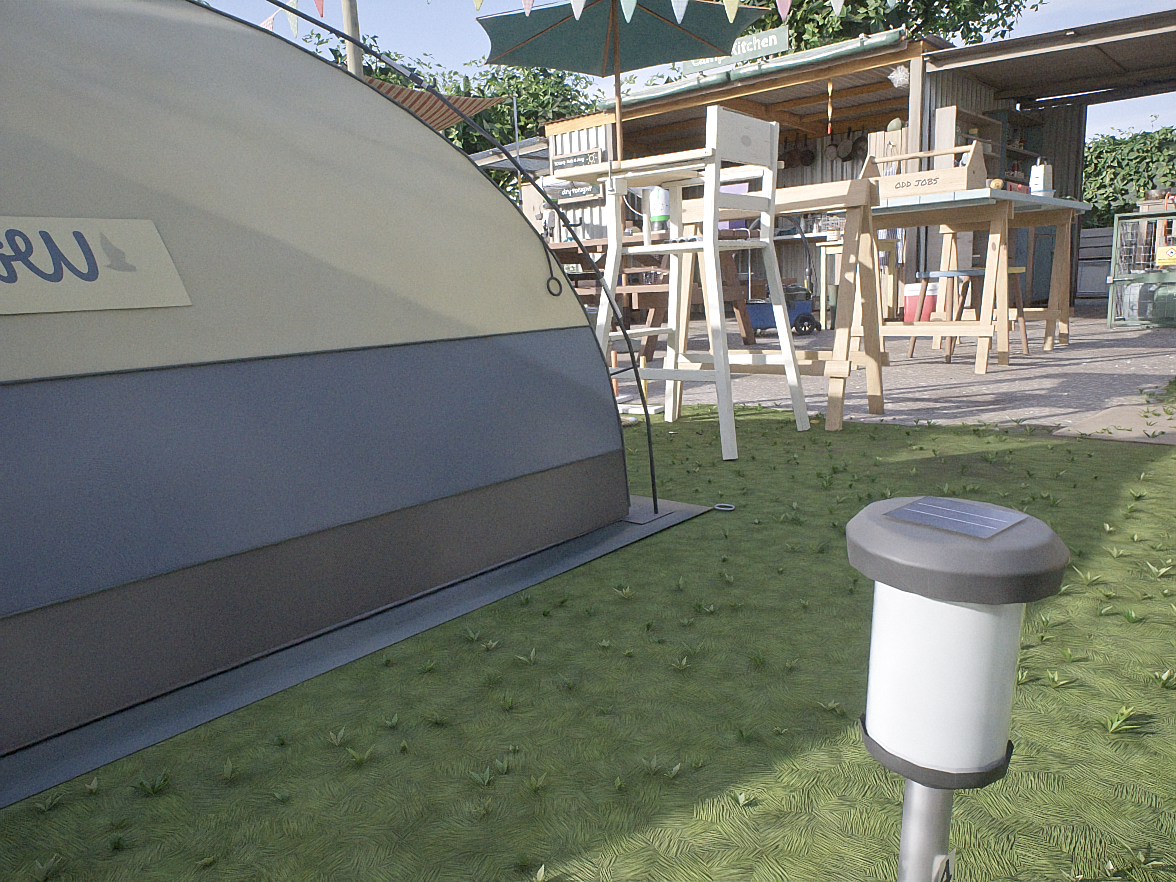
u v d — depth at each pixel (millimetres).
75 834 764
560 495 1521
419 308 1325
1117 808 730
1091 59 6934
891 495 1738
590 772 818
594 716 922
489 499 1397
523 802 776
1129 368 3588
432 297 1345
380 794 799
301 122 1289
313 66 1376
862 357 2742
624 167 2239
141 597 1003
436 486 1318
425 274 1343
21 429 930
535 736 888
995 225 3644
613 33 5406
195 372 1071
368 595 1227
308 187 1247
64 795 826
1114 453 2047
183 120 1165
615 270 2358
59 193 1016
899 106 9095
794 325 6446
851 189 2485
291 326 1173
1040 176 4390
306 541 1158
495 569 1414
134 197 1077
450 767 838
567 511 1538
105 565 977
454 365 1356
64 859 731
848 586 1267
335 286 1231
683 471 2076
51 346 965
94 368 991
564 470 1527
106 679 971
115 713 982
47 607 933
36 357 952
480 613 1230
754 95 8338
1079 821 715
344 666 1078
